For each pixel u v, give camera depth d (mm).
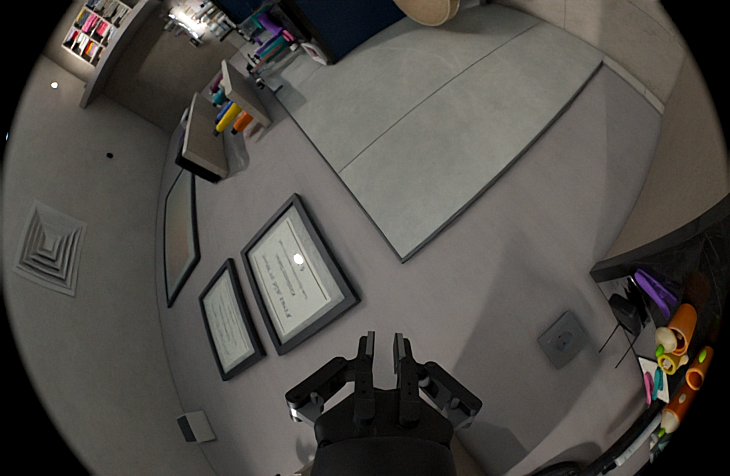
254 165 847
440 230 462
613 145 315
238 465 492
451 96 540
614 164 310
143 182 1469
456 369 377
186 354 777
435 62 599
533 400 283
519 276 378
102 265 762
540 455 212
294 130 794
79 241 621
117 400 387
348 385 455
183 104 2102
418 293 456
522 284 371
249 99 820
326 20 642
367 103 659
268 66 1179
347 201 594
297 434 458
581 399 226
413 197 509
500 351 352
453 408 113
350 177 600
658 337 78
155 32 1122
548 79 422
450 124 519
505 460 247
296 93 868
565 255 342
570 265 332
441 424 97
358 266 531
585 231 330
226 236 803
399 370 158
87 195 785
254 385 563
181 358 795
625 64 257
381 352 450
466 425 107
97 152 964
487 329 377
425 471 53
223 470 511
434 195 489
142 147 1623
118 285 827
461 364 376
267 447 477
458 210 458
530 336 334
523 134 430
